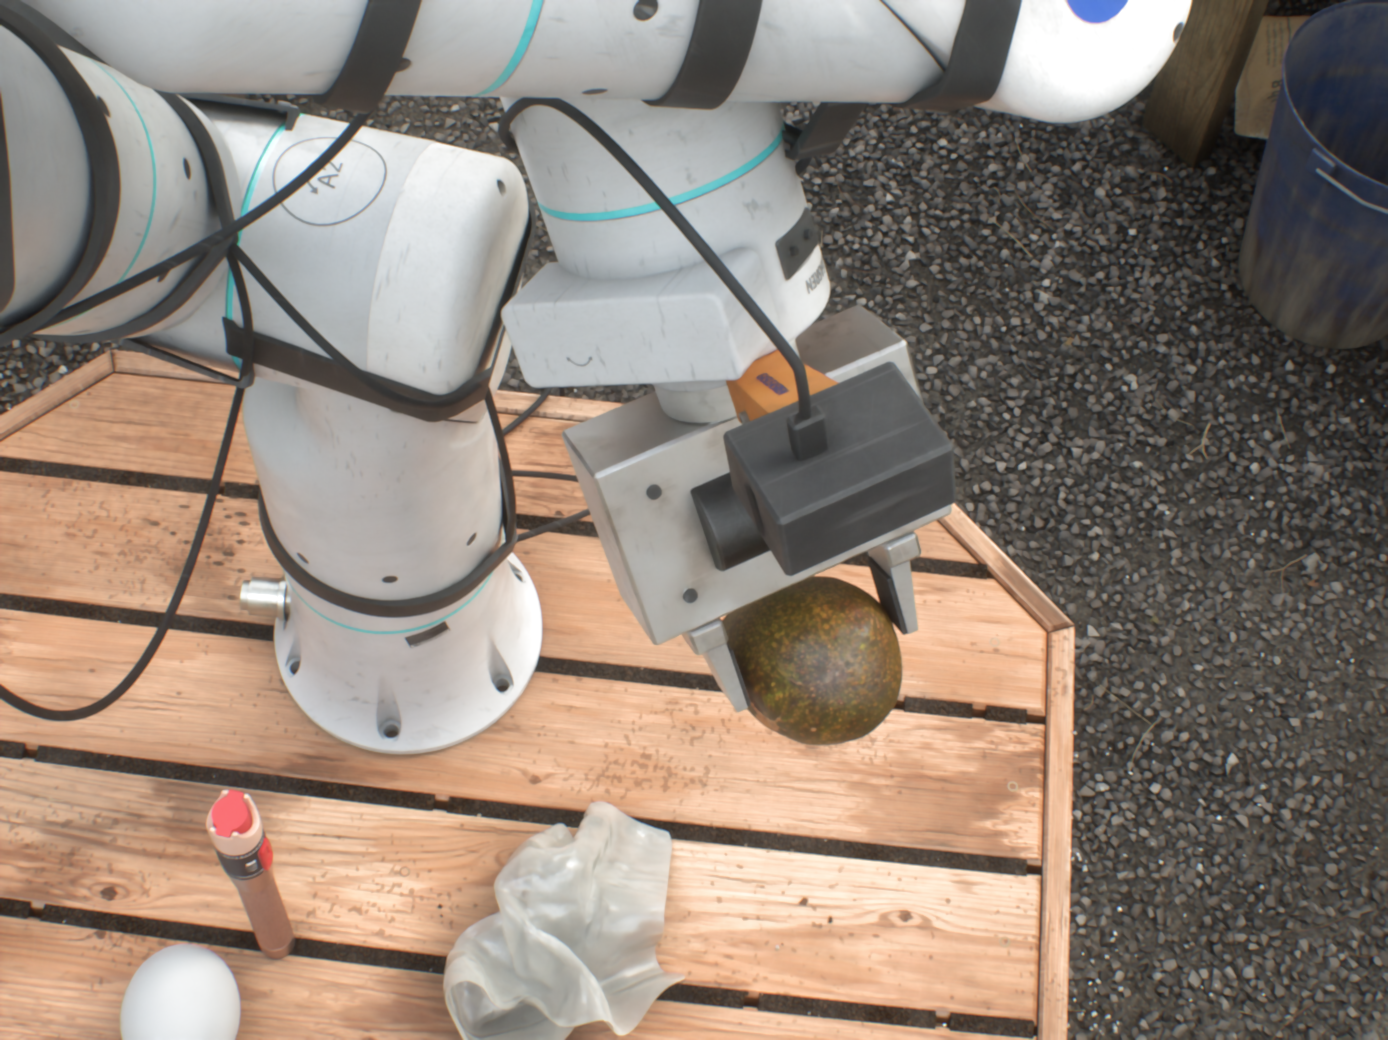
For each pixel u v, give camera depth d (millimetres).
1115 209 2462
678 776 1192
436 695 1165
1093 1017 1952
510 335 774
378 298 858
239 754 1187
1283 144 2173
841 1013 1124
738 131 739
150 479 1280
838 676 864
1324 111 2333
